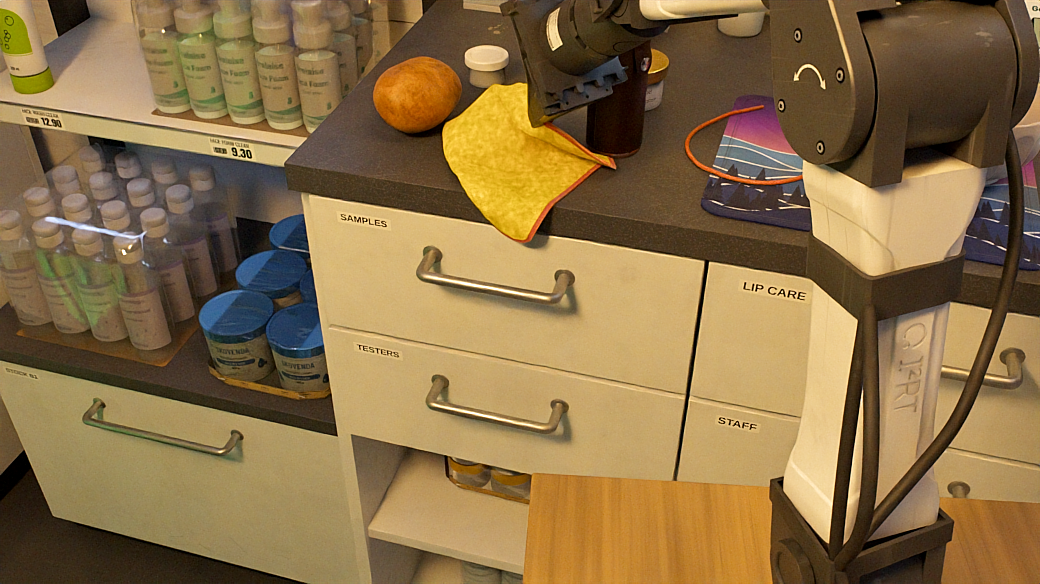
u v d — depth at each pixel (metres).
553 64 0.780
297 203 1.612
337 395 1.141
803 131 0.433
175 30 1.237
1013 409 0.864
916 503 0.501
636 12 0.613
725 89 1.054
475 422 1.071
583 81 0.794
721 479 1.015
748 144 0.956
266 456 1.381
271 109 1.204
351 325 1.037
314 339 1.280
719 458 0.999
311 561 1.505
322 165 0.928
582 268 0.907
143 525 1.583
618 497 0.724
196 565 1.677
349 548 1.456
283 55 1.163
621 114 0.908
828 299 0.478
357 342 1.050
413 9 1.348
